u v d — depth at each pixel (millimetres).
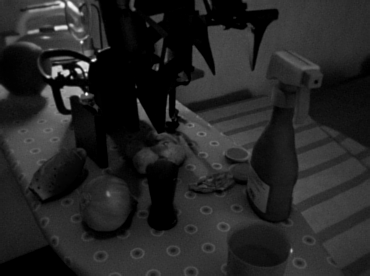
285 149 495
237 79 1773
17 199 1417
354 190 1171
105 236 510
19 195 1415
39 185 544
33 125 751
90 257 479
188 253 490
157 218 517
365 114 1835
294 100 472
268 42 1778
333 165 1281
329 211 1086
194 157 675
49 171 548
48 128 743
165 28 491
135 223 532
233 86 1778
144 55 501
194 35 486
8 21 1139
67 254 489
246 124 1500
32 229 1513
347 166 1279
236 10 629
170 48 931
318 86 419
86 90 705
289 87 467
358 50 2209
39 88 863
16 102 832
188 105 1677
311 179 1211
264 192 522
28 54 835
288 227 535
